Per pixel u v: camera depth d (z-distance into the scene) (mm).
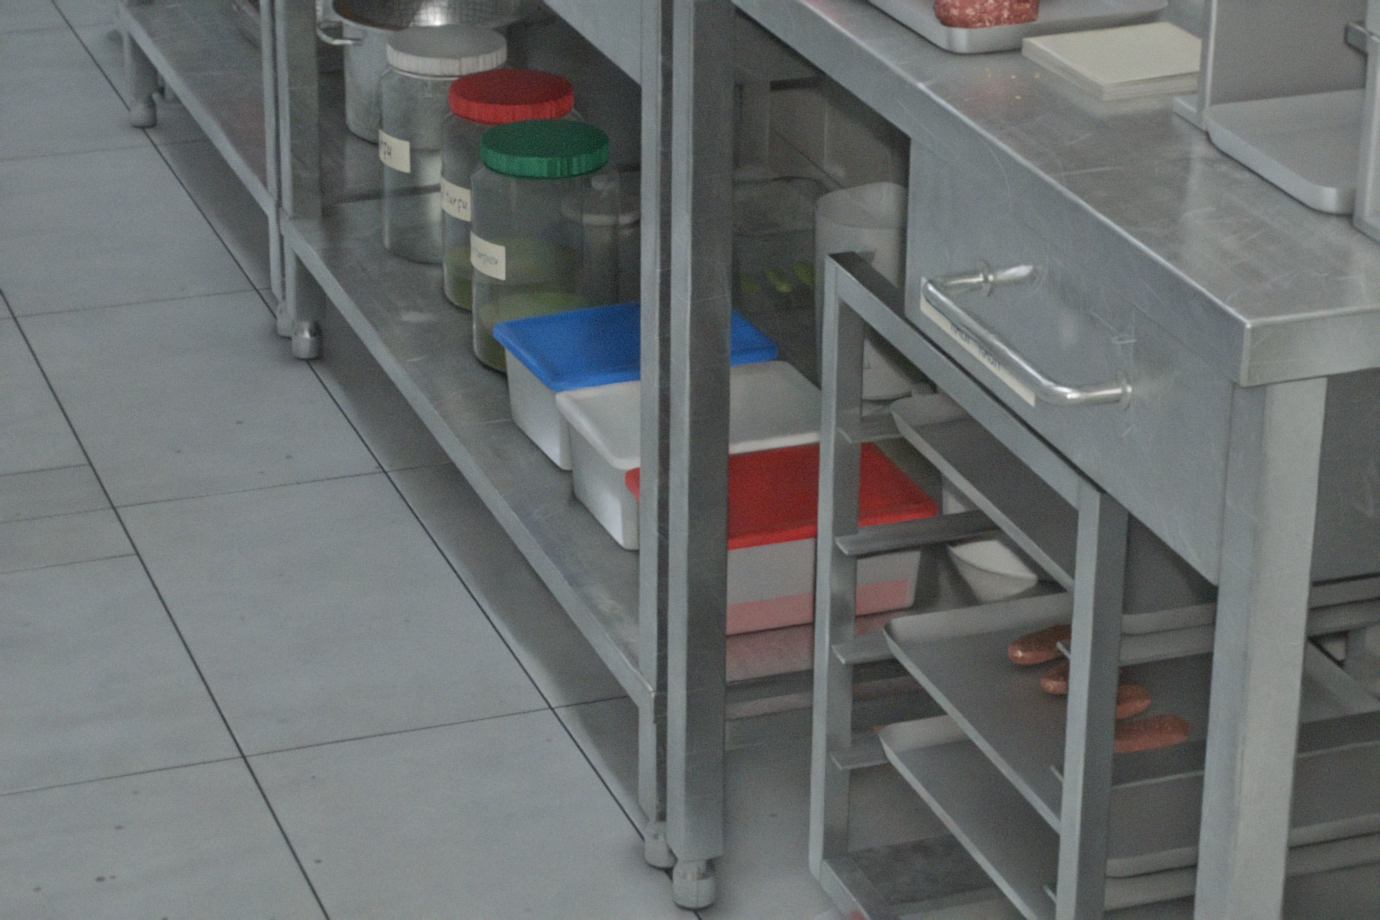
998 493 2569
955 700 2671
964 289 2302
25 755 3354
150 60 5031
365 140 4462
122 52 5403
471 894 3126
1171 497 2095
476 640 3584
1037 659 2713
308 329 4255
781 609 3196
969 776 2754
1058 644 2351
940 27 2357
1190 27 2426
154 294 4467
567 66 4754
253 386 4192
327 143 4450
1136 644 2350
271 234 4295
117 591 3681
